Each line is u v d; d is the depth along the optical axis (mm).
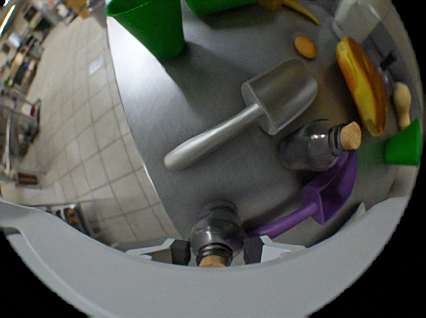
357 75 101
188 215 146
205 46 199
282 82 163
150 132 178
